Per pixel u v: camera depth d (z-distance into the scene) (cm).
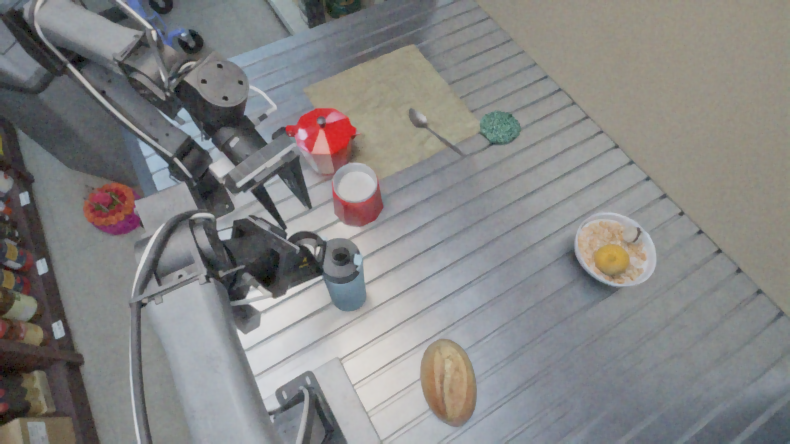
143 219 42.3
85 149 158.1
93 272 165.5
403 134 100.4
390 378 76.1
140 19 51.2
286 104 103.8
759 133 72.5
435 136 100.2
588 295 84.0
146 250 34.3
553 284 84.8
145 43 50.6
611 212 92.6
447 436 72.2
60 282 163.3
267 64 109.6
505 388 75.8
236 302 42.7
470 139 100.5
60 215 176.0
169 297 33.6
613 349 79.4
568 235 89.8
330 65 110.6
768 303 84.3
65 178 184.0
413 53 112.6
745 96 71.7
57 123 143.5
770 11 63.5
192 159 77.8
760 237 80.6
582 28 94.4
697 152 83.9
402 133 100.6
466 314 81.6
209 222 41.8
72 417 132.0
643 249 84.0
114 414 143.4
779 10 62.5
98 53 51.1
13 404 120.6
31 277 151.7
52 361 137.1
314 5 200.6
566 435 72.8
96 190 163.7
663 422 74.0
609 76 94.0
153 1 224.0
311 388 60.5
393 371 76.6
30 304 140.5
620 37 87.2
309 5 198.7
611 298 83.9
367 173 85.9
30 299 141.6
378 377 76.1
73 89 139.6
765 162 73.7
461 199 93.1
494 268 86.8
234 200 89.6
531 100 106.5
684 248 89.2
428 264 86.0
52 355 135.9
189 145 76.9
